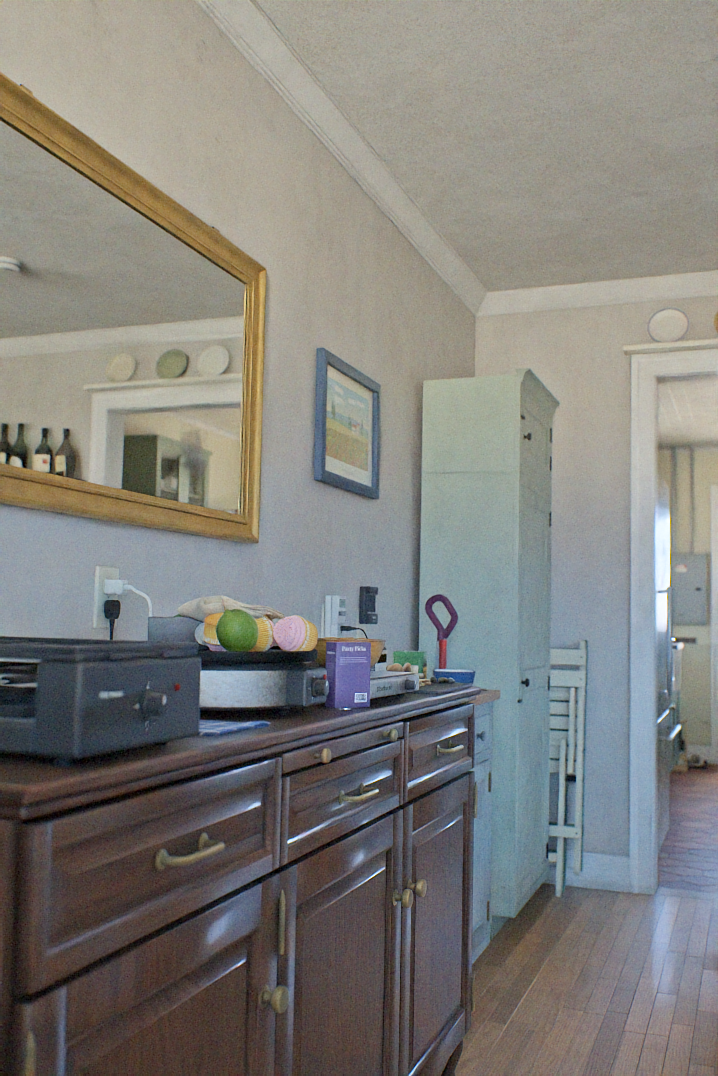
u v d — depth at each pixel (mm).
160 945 1099
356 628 2832
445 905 2123
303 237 2734
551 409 3983
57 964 937
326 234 2882
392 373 3407
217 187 2294
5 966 902
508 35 2440
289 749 1416
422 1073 1964
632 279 4145
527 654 3613
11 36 1656
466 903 2274
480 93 2711
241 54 2405
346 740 1607
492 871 3405
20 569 1670
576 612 4198
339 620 2834
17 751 1017
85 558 1833
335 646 1727
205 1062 1192
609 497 4183
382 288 3318
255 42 2413
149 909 1083
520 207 3453
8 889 906
